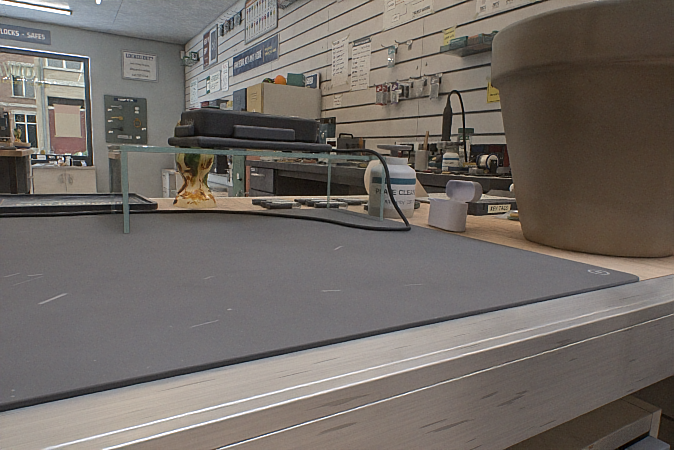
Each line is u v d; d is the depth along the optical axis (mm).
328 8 3125
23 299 234
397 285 288
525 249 442
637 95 368
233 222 521
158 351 180
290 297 255
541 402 230
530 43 409
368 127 2782
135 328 202
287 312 230
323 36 3201
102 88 6249
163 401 149
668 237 414
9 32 5643
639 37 351
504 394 213
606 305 272
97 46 6145
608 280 322
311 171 2163
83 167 5924
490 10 1961
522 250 421
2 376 156
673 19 342
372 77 2723
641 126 375
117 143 6444
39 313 216
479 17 2014
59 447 125
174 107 6759
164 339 192
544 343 224
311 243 415
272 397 155
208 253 357
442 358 190
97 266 305
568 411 245
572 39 378
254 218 560
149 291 256
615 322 256
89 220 495
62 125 6168
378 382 172
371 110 2747
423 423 188
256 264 328
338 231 487
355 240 438
